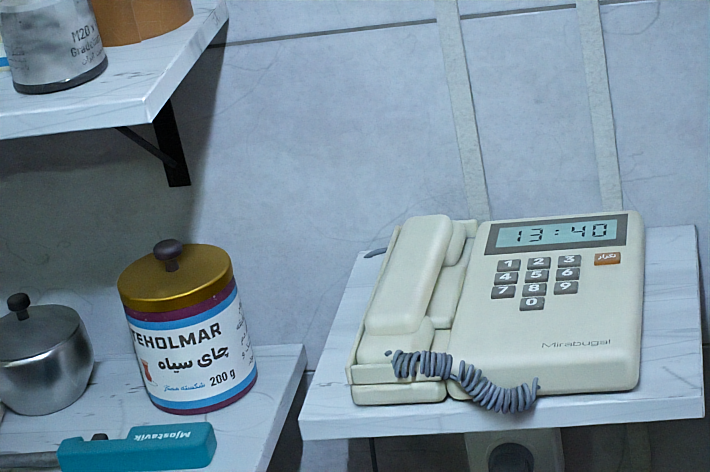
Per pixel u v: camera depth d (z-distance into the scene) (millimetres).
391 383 969
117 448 1101
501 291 1013
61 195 1214
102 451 1103
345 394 1003
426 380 960
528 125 1118
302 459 1297
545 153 1126
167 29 1047
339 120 1142
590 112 1096
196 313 1128
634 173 1121
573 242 1063
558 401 950
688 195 1122
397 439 1270
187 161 1180
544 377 943
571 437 1240
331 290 1213
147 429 1118
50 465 1121
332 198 1174
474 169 1133
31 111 953
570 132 1114
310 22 1109
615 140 1103
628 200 1132
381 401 975
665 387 941
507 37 1088
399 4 1090
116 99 941
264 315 1235
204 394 1155
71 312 1216
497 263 1056
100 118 946
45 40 958
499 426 962
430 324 993
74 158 1196
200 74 1143
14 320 1198
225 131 1162
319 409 992
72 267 1245
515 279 1025
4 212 1231
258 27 1117
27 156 1203
